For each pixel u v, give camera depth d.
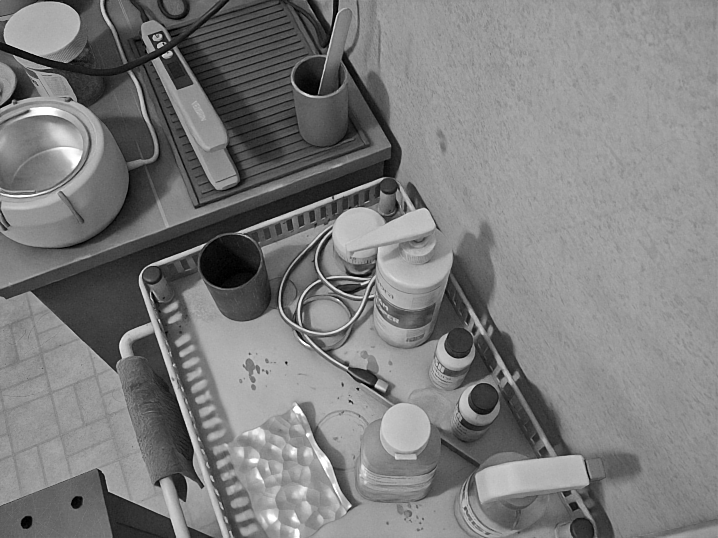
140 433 0.622
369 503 0.638
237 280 0.740
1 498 1.353
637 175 0.387
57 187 0.623
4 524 0.658
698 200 0.348
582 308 0.510
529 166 0.504
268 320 0.723
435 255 0.578
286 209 0.791
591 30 0.377
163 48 0.565
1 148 0.667
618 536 0.608
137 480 1.371
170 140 0.744
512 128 0.506
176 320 0.722
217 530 1.329
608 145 0.402
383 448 0.479
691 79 0.321
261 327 0.719
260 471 0.649
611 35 0.363
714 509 0.443
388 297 0.607
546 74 0.436
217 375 0.694
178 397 0.635
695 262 0.368
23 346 1.502
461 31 0.525
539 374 0.639
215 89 0.780
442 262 0.577
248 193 0.721
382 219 0.715
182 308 0.729
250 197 0.719
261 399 0.683
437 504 0.638
